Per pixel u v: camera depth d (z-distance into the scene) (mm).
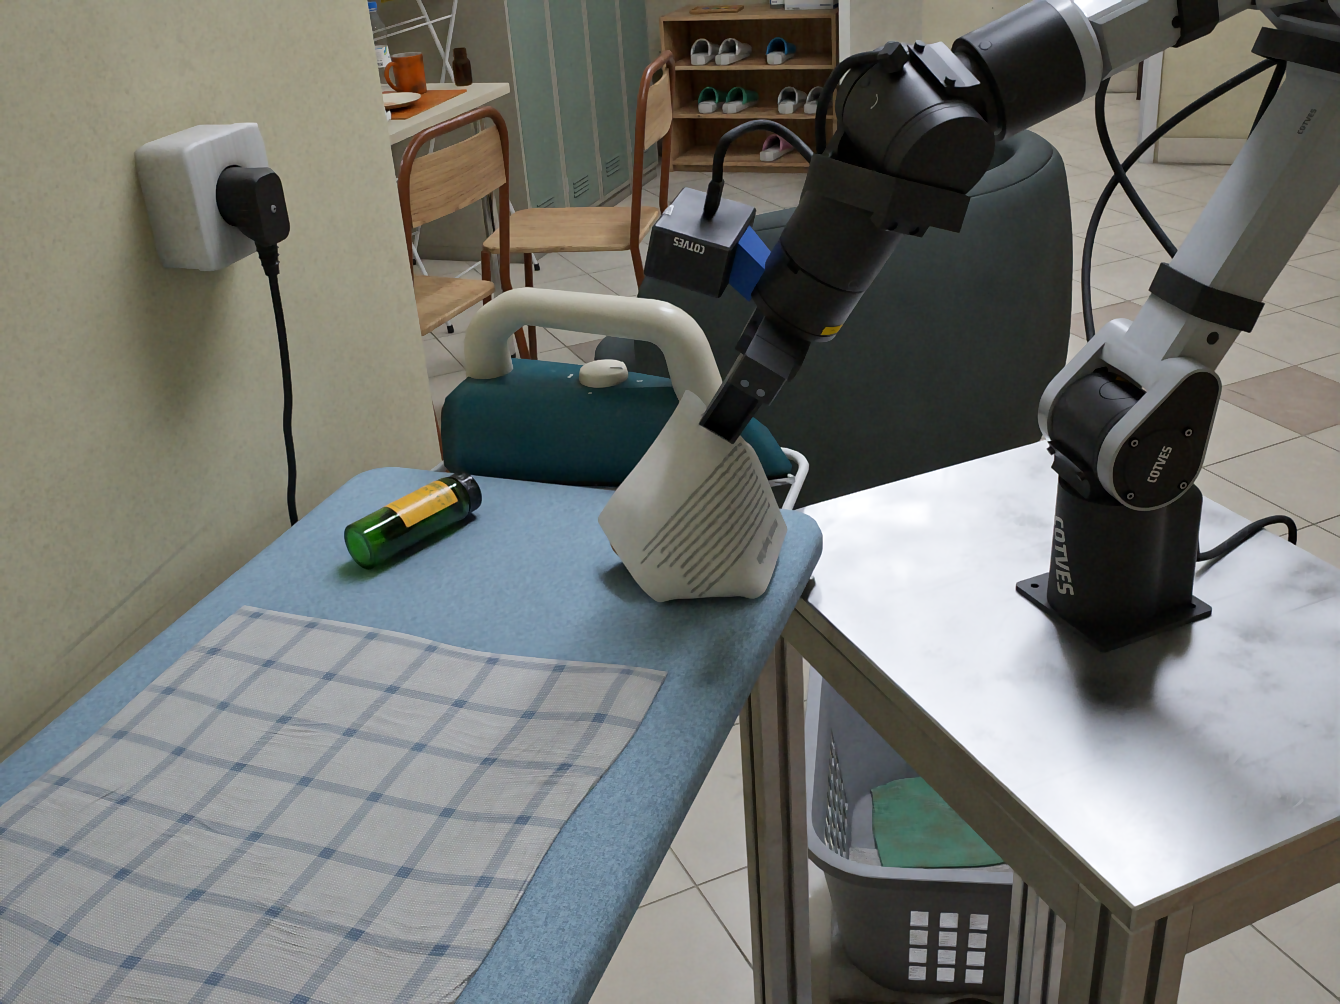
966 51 678
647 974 1695
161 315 855
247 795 687
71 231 776
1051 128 5755
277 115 943
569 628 810
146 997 568
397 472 1027
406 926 596
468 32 4185
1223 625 829
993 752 736
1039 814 688
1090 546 809
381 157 1071
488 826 652
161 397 863
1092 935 664
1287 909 1710
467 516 952
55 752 733
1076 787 705
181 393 880
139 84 814
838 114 703
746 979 1676
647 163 5332
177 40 841
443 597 854
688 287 739
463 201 2569
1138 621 829
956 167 672
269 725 741
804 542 887
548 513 947
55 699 802
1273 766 707
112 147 799
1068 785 707
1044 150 2385
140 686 786
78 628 814
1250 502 2678
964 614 862
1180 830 670
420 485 1003
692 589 818
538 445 1008
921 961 1585
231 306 918
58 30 750
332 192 1014
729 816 1952
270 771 703
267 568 904
